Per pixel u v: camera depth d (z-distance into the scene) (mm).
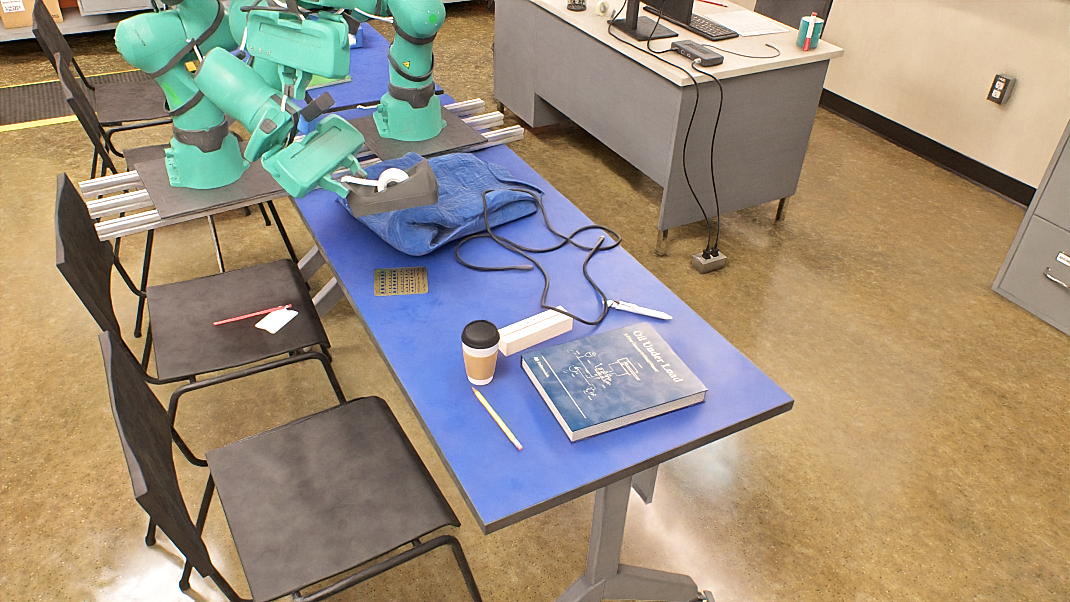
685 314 1583
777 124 3040
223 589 1322
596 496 1439
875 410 2463
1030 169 3491
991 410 2480
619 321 1558
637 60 2858
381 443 1681
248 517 1517
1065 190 2690
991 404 2502
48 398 2390
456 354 1461
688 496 2165
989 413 2469
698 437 1311
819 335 2759
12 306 2745
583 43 3202
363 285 1628
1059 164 2686
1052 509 2169
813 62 2952
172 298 2069
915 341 2749
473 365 1360
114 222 1739
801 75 2959
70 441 2254
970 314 2888
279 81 1377
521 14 3599
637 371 1394
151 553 1966
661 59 2783
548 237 1801
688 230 3302
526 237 1798
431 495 1572
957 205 3553
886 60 3993
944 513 2146
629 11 3005
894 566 2005
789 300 2922
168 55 1672
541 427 1318
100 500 2091
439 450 1277
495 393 1381
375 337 1494
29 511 2056
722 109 2860
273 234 3174
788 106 3016
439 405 1352
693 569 1979
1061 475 2271
